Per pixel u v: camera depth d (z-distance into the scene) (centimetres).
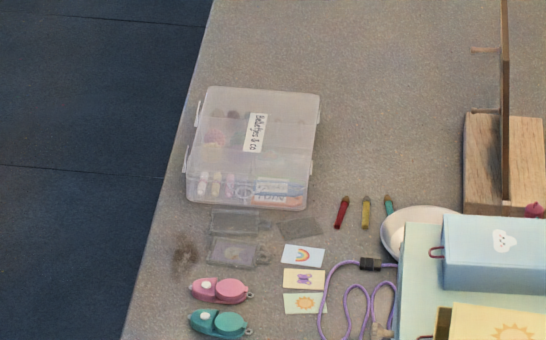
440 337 111.5
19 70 341.0
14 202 302.0
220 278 143.2
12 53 346.7
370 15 183.5
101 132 322.4
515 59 176.3
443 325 112.5
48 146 317.7
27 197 303.4
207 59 174.3
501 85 151.7
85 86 336.5
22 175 309.3
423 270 118.5
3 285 281.6
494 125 160.9
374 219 151.2
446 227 118.7
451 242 117.2
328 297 141.5
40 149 316.8
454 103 168.5
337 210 152.2
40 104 330.3
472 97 169.6
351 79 171.8
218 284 141.0
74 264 287.1
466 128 160.4
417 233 122.2
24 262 287.2
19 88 335.1
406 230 122.5
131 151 317.2
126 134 322.1
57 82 337.5
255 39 178.2
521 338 108.6
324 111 166.4
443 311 111.8
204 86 169.8
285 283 142.8
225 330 136.0
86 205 301.9
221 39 178.0
